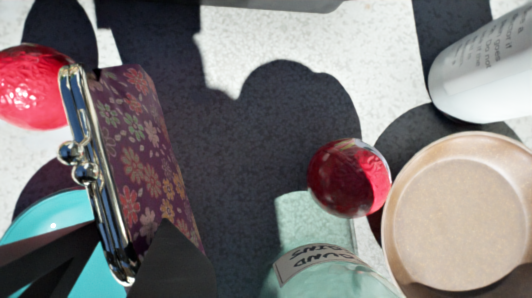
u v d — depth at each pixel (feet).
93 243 0.447
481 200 0.886
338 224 0.867
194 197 0.840
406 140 0.894
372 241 0.872
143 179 0.452
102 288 0.793
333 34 0.893
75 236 0.403
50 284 0.372
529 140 0.923
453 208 0.879
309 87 0.880
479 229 0.882
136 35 0.850
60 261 0.376
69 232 0.393
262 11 0.880
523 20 0.598
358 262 0.627
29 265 0.326
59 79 0.383
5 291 0.297
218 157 0.850
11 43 0.824
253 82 0.868
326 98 0.882
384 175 0.672
